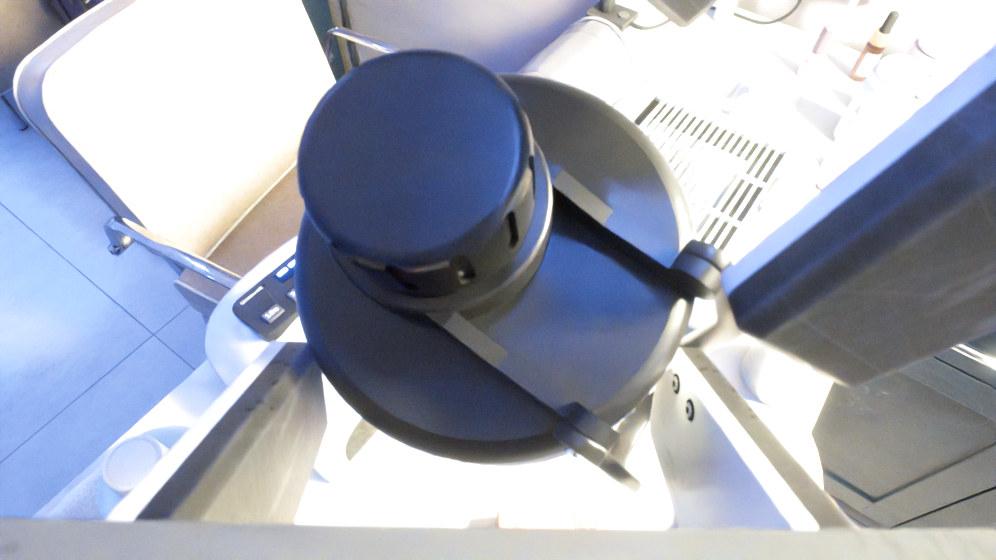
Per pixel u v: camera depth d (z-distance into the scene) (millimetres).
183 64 862
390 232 74
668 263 91
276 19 976
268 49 976
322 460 482
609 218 93
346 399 97
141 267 1582
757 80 789
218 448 75
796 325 57
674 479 102
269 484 85
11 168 1793
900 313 56
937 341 59
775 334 58
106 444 1305
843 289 53
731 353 591
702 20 925
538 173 92
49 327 1474
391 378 95
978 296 54
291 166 1114
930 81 676
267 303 505
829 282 53
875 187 50
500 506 505
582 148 102
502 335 95
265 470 83
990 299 54
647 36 899
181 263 777
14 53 1721
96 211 1694
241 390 90
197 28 869
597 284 96
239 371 504
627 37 897
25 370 1406
